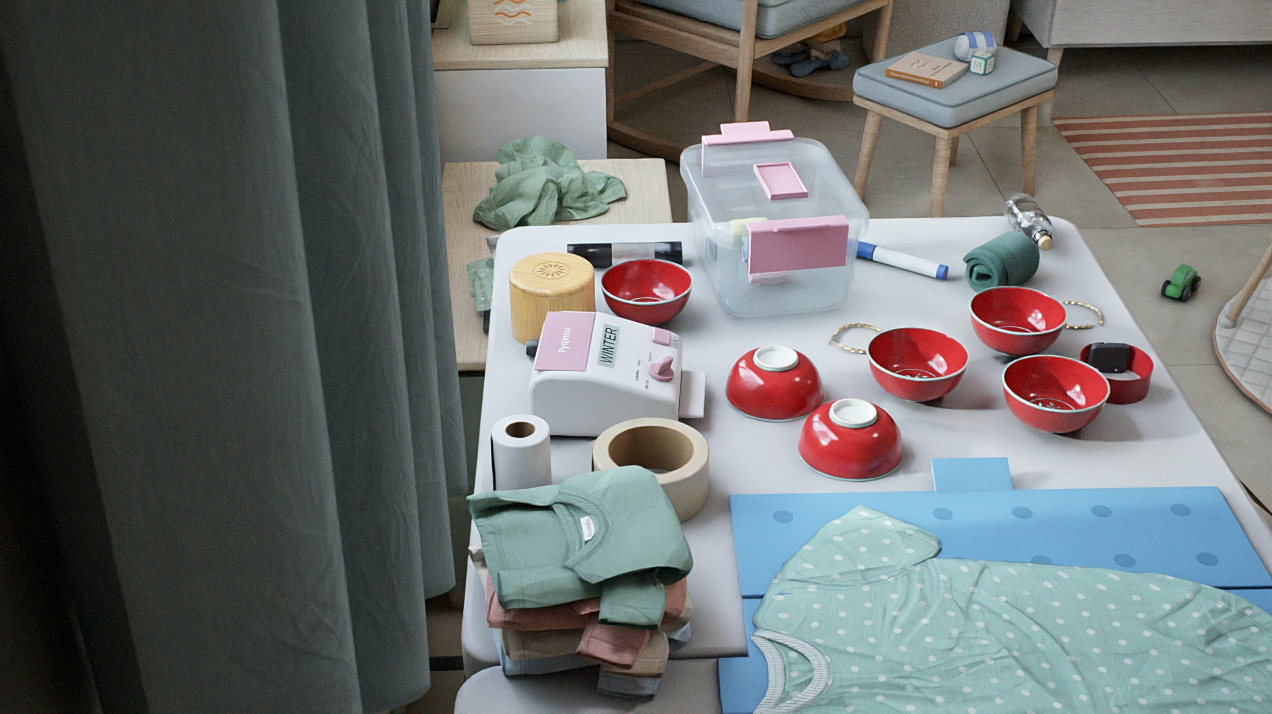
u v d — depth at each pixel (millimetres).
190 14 538
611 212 2471
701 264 1722
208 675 679
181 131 557
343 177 691
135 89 545
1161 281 3246
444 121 2662
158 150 558
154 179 562
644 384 1394
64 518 760
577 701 1127
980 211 3541
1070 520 1302
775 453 1401
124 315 584
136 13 533
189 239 577
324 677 706
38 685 774
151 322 588
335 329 730
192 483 630
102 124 548
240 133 565
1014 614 1192
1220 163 3764
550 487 1218
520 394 1489
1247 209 3538
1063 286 1675
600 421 1404
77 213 561
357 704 732
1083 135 3916
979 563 1249
